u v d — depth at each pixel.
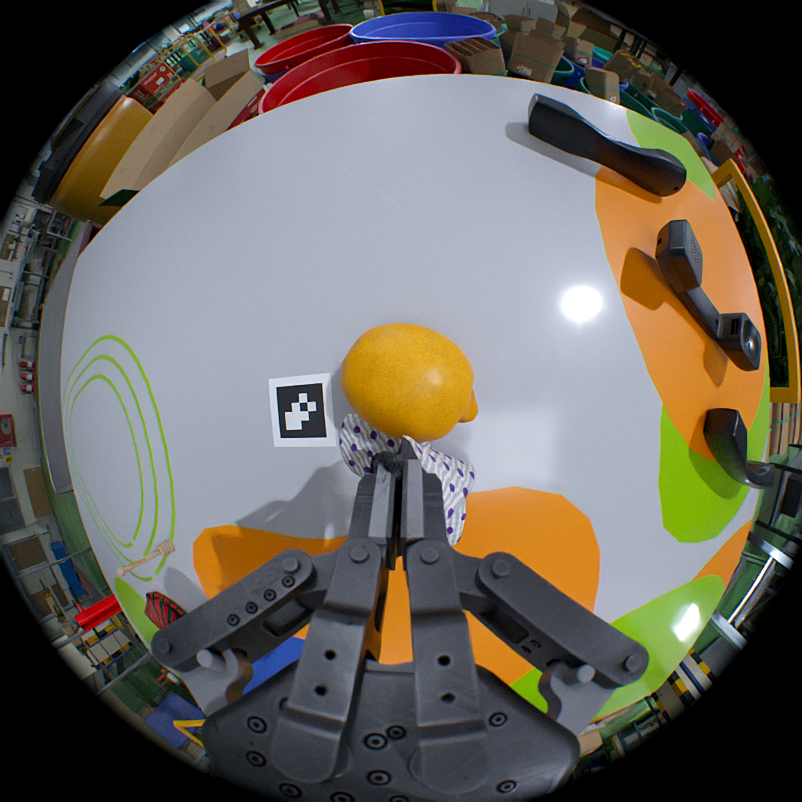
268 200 0.245
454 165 0.219
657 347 0.195
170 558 0.273
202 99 0.812
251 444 0.246
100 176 0.589
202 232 0.257
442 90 0.218
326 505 0.236
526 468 0.215
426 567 0.063
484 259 0.218
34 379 1.966
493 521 0.218
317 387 0.236
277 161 0.244
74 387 0.319
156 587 0.287
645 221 0.191
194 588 0.268
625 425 0.201
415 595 0.055
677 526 0.187
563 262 0.208
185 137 0.936
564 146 0.192
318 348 0.236
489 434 0.219
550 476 0.212
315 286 0.236
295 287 0.239
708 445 0.177
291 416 0.239
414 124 0.223
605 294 0.203
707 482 0.180
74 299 0.330
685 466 0.188
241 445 0.247
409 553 0.067
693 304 0.168
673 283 0.168
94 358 0.298
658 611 0.182
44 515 1.724
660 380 0.195
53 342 0.546
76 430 0.319
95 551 0.335
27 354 1.794
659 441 0.195
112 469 0.291
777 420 0.216
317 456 0.237
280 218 0.242
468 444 0.221
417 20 0.442
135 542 0.288
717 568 0.162
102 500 0.304
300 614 0.064
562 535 0.209
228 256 0.250
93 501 0.314
